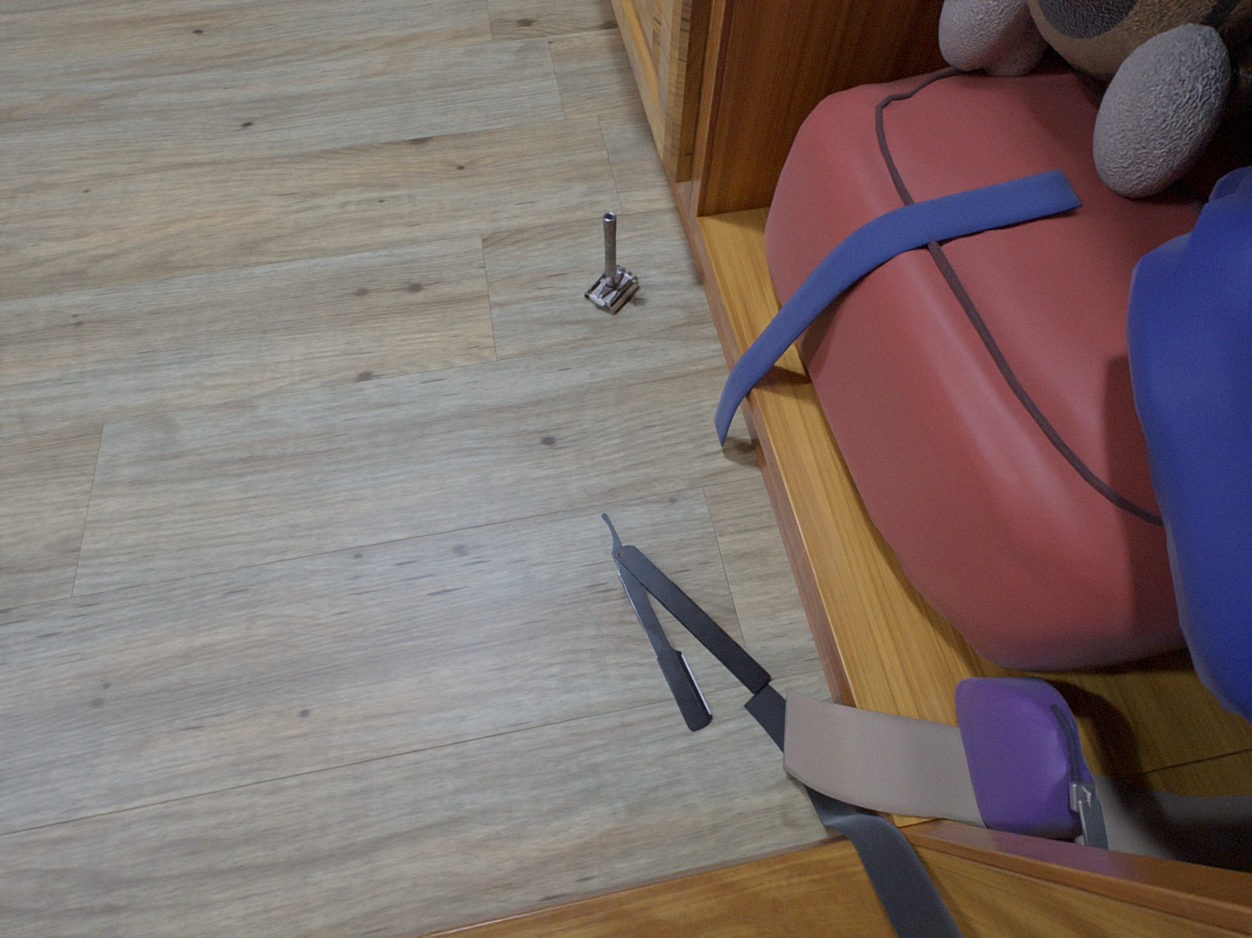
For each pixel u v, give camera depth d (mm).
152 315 582
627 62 740
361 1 793
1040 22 304
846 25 384
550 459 518
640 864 396
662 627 459
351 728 431
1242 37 261
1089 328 281
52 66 738
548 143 680
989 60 345
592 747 425
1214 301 203
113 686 442
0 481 510
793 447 410
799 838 402
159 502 502
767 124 435
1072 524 251
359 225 630
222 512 498
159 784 416
